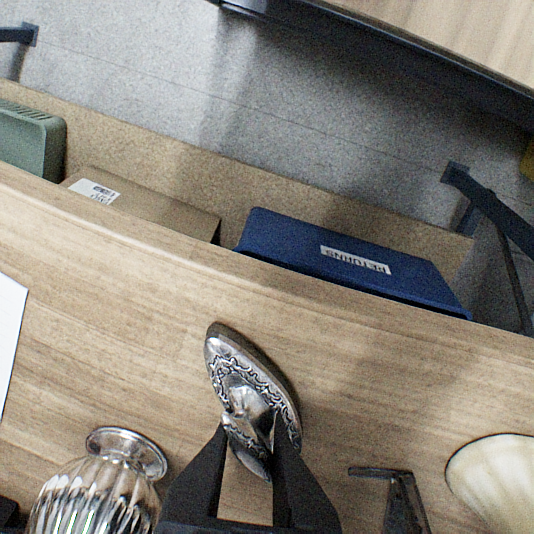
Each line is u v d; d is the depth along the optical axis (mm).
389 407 228
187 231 818
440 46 203
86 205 240
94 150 942
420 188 1074
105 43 1099
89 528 196
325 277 934
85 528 195
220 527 129
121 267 227
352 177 1094
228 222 937
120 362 248
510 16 193
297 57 1037
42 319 250
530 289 1100
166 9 1053
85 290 236
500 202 801
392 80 1015
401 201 1091
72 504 203
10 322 253
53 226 227
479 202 847
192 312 228
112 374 253
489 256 1093
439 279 797
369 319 214
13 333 256
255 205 917
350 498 257
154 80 1106
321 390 231
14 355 264
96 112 926
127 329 239
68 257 231
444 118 1018
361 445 240
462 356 211
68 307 242
